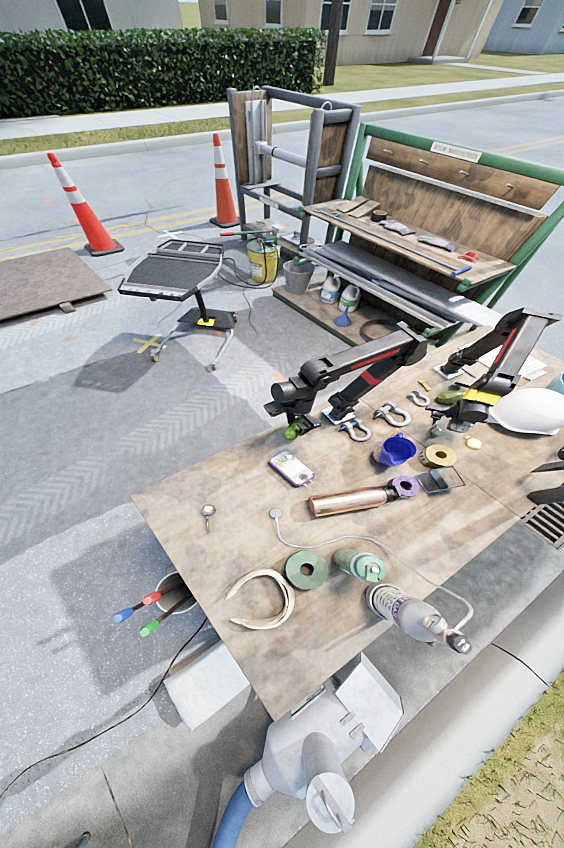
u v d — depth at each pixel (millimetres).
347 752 909
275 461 849
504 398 921
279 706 577
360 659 1064
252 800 876
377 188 1885
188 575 706
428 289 1811
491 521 791
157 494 820
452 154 1456
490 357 1156
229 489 832
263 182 2868
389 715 965
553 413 830
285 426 958
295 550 742
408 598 536
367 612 669
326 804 709
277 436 936
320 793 741
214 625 650
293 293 2638
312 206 1955
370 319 2438
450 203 1640
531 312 657
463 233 1686
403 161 1633
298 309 2599
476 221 1603
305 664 614
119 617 700
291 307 2663
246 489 833
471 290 1855
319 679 601
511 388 660
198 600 677
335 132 2056
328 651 627
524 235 1490
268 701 581
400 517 794
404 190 1773
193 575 706
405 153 1601
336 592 690
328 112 1898
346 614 666
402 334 618
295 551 741
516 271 1680
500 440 940
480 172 1420
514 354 664
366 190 1946
